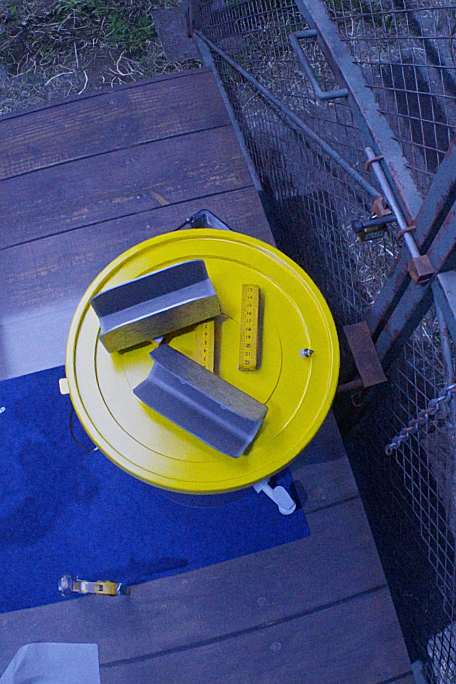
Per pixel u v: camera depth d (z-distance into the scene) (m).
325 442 1.155
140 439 0.774
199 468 0.756
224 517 1.103
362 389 1.456
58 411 1.165
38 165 1.357
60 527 1.092
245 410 0.721
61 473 1.126
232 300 0.836
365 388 1.436
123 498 1.112
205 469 0.756
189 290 0.806
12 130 1.392
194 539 1.089
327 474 1.135
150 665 1.015
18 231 1.299
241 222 1.310
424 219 1.023
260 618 1.046
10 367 1.197
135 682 1.004
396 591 1.755
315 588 1.065
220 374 0.803
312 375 0.797
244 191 1.337
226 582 1.068
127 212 1.316
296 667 1.016
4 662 1.008
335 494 1.123
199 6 2.367
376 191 1.214
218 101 1.421
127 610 1.048
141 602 1.054
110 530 1.092
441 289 1.028
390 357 1.390
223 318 0.829
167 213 1.316
